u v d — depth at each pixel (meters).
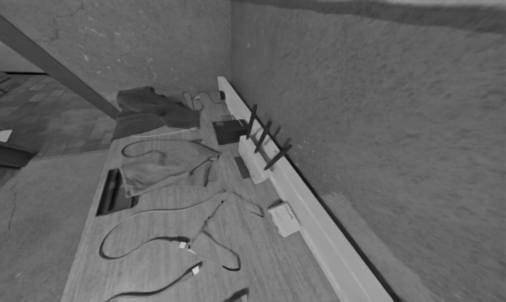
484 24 0.101
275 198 0.372
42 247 0.667
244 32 0.451
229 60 0.664
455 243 0.152
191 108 0.614
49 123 1.206
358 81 0.190
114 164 0.365
